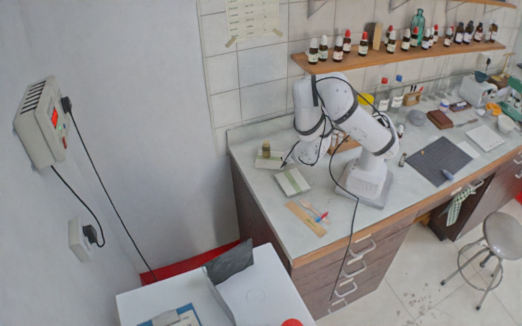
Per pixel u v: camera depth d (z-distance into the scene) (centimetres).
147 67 97.7
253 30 105.2
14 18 61.0
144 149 117.2
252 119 130.5
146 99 104.8
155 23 89.4
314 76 87.7
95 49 85.6
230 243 179.1
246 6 98.3
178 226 152.3
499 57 179.7
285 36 111.9
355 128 82.5
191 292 80.3
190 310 76.1
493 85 164.4
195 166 133.5
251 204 123.9
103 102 98.0
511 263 177.6
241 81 116.9
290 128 140.3
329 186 115.5
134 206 132.5
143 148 116.7
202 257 176.8
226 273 81.3
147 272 165.2
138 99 103.4
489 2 117.7
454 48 131.7
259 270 85.3
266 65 116.8
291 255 95.5
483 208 170.7
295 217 105.8
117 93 98.4
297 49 117.6
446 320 156.1
